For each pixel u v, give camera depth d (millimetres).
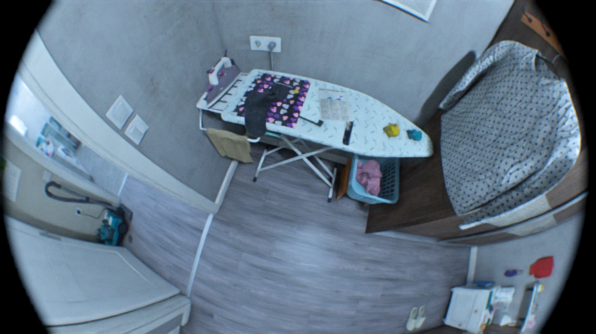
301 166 1569
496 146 269
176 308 789
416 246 1292
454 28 305
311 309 1073
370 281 1173
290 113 694
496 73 229
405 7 347
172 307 762
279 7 517
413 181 869
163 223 1261
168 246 1183
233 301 1061
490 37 205
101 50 170
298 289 1144
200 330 890
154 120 520
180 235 1240
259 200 1423
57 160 594
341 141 654
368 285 1158
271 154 1602
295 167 1562
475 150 375
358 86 817
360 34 550
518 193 166
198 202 1015
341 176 1478
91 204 850
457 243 1128
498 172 251
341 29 557
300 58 761
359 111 727
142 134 470
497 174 255
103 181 1333
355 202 1456
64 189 437
